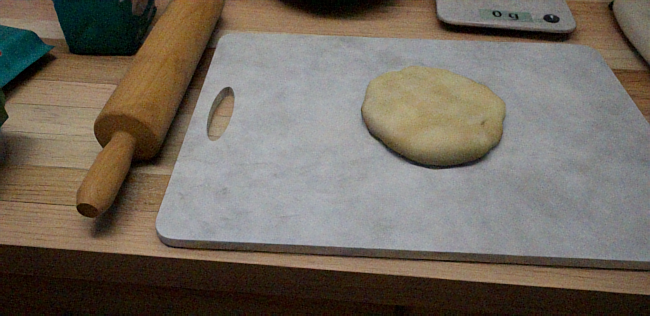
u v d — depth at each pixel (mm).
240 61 550
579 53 567
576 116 484
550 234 379
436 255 370
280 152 443
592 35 619
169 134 476
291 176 422
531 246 371
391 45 577
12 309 500
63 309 491
